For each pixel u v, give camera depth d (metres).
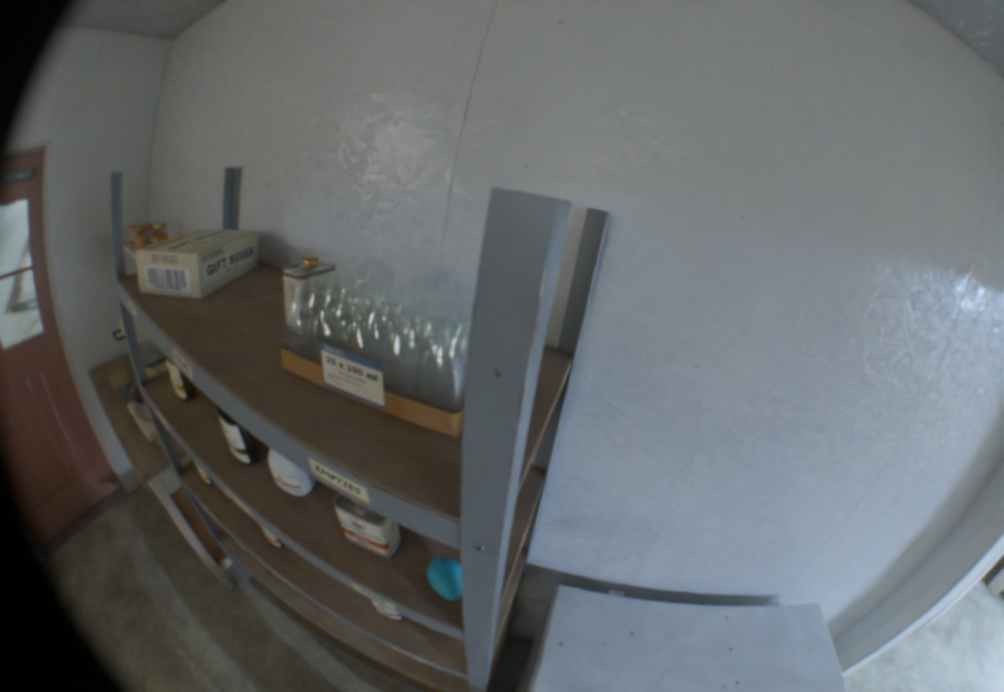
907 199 0.491
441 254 0.672
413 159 0.625
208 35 0.573
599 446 0.740
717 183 0.560
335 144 0.638
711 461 0.712
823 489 0.696
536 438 0.406
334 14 0.540
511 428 0.220
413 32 0.545
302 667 0.618
